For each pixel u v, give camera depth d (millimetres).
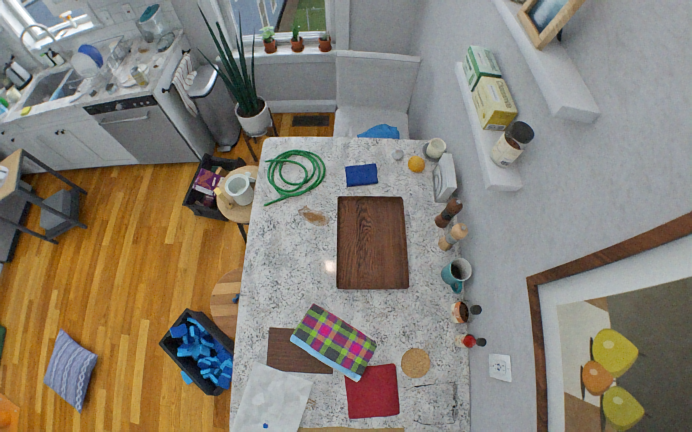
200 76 1715
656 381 232
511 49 606
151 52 1487
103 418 1495
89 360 1552
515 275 635
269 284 951
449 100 1084
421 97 1514
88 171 2258
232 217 1373
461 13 879
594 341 357
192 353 1557
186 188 2146
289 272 966
